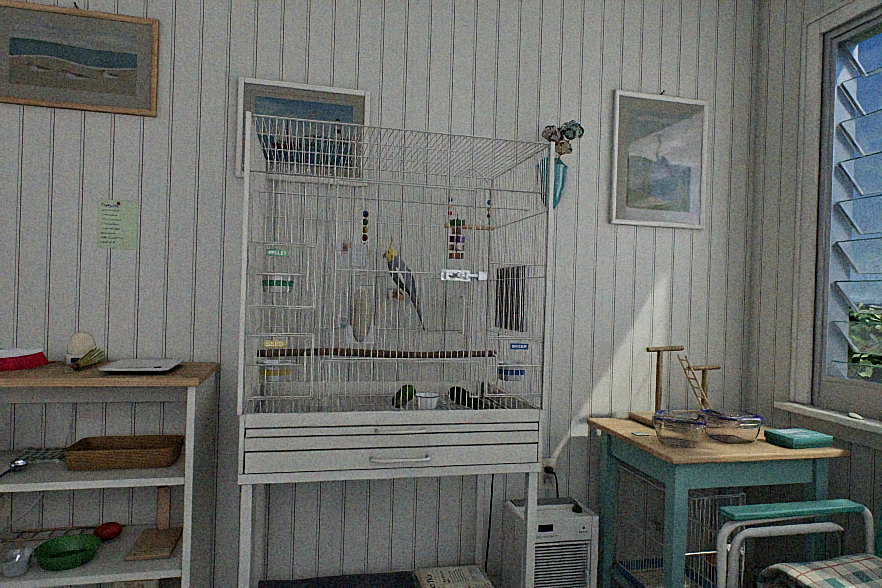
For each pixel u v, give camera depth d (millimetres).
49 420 1767
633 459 1921
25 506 1755
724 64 2307
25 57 1736
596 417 2193
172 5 1836
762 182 2296
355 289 1978
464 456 1488
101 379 1455
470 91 2065
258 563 1825
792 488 2112
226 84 1875
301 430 1393
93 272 1791
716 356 2312
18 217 1743
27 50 1737
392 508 2015
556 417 2155
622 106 2196
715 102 2299
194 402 1518
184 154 1848
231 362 1887
